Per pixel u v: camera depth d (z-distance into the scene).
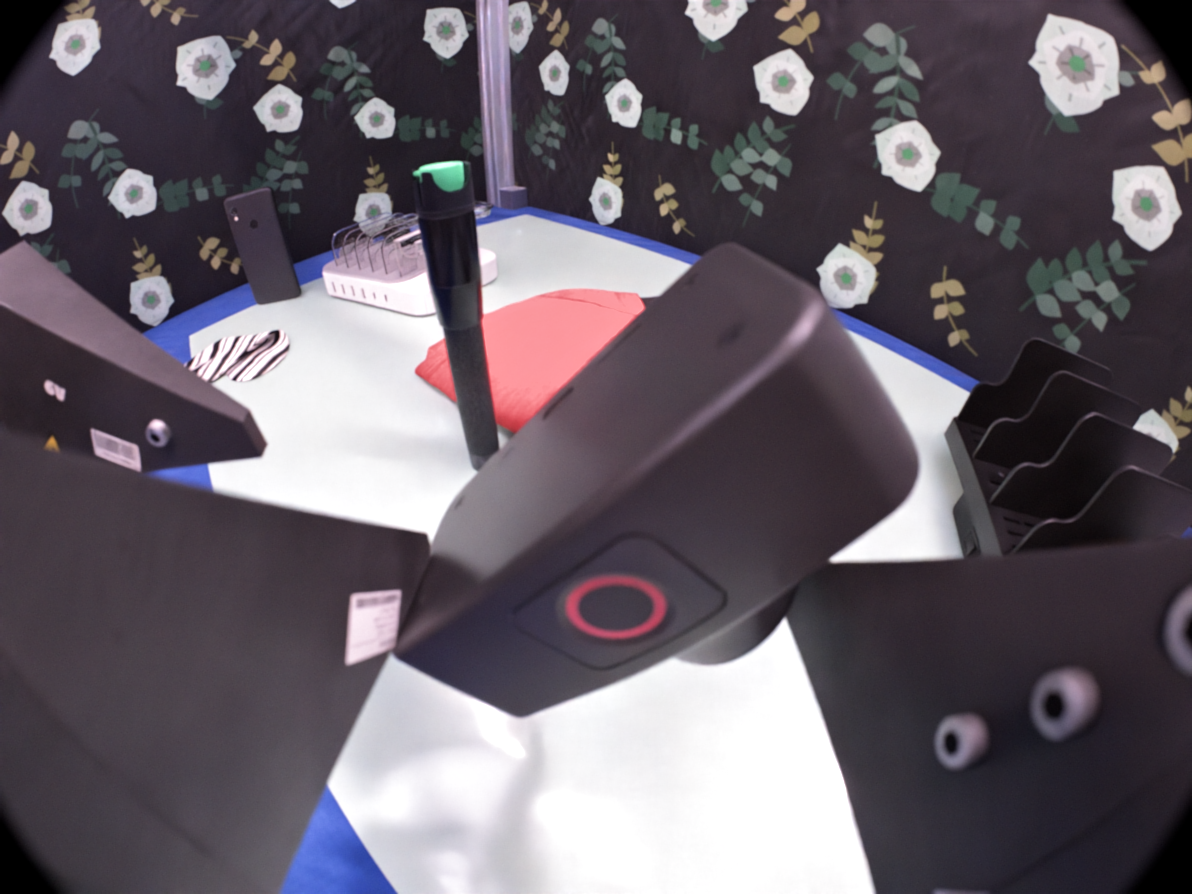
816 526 0.055
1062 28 0.158
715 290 0.068
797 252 0.480
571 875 0.129
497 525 0.076
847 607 0.069
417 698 0.179
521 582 0.062
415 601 0.087
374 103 0.547
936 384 0.374
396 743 0.163
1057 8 0.150
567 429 0.080
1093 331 0.269
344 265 0.470
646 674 0.192
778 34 0.346
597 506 0.055
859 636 0.063
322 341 0.409
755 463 0.051
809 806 0.144
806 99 0.372
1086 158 0.207
